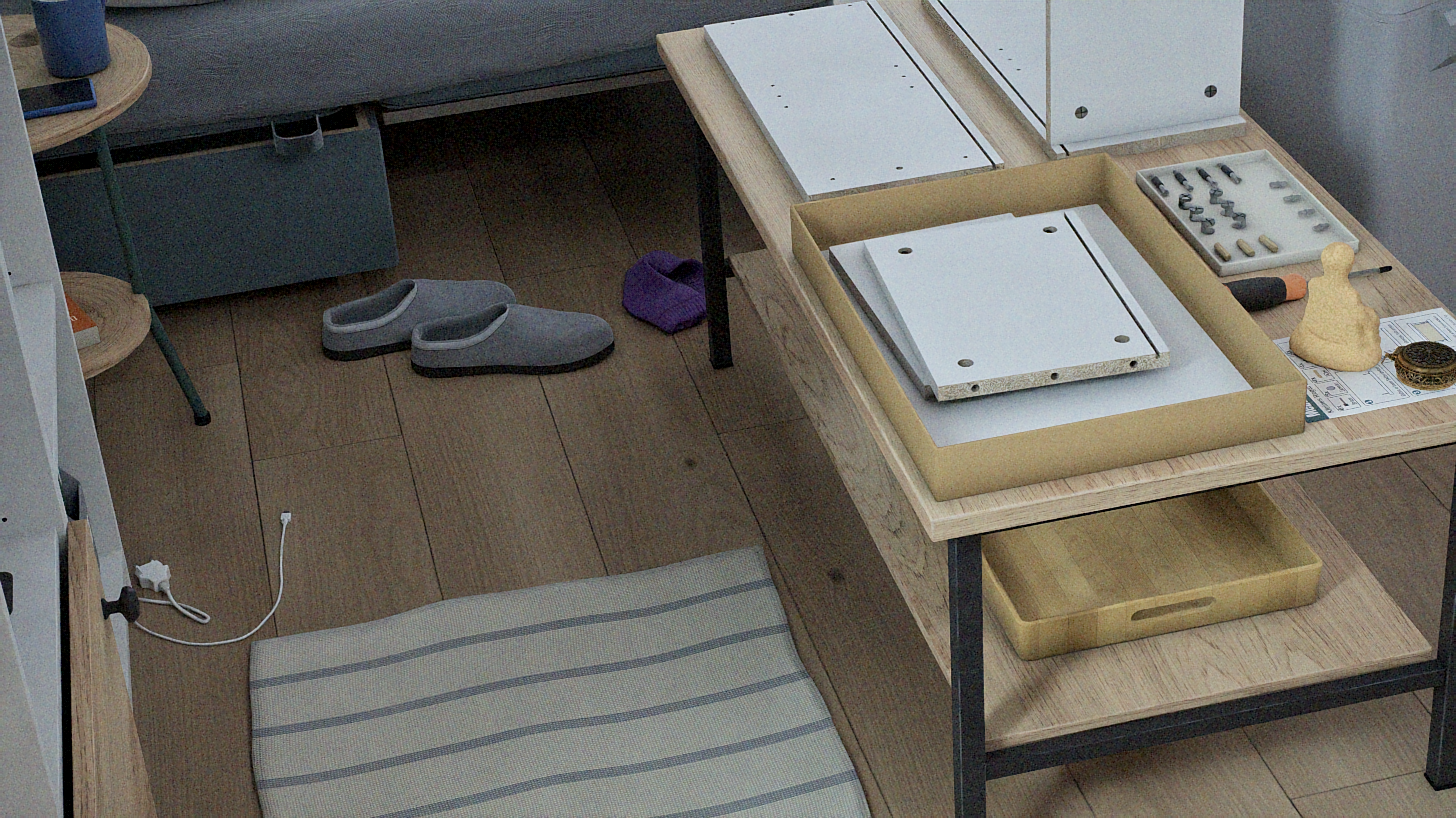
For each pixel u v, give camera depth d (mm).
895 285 2464
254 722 2739
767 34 3080
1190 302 2469
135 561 3038
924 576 2621
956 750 2369
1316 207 2617
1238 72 2771
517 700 2747
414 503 3108
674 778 2616
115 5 3282
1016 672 2471
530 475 3146
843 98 2904
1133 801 2545
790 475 3107
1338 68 3019
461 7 3353
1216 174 2705
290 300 3585
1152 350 2325
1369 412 2283
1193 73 2758
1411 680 2452
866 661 2774
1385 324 2414
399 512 3092
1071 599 2559
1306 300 2465
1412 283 2480
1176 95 2767
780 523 3017
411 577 2970
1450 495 2976
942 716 2682
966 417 2307
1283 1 3061
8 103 2613
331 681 2794
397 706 2751
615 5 3398
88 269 3424
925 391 2333
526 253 3663
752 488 3087
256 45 3310
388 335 3418
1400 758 2576
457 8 3352
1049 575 2597
